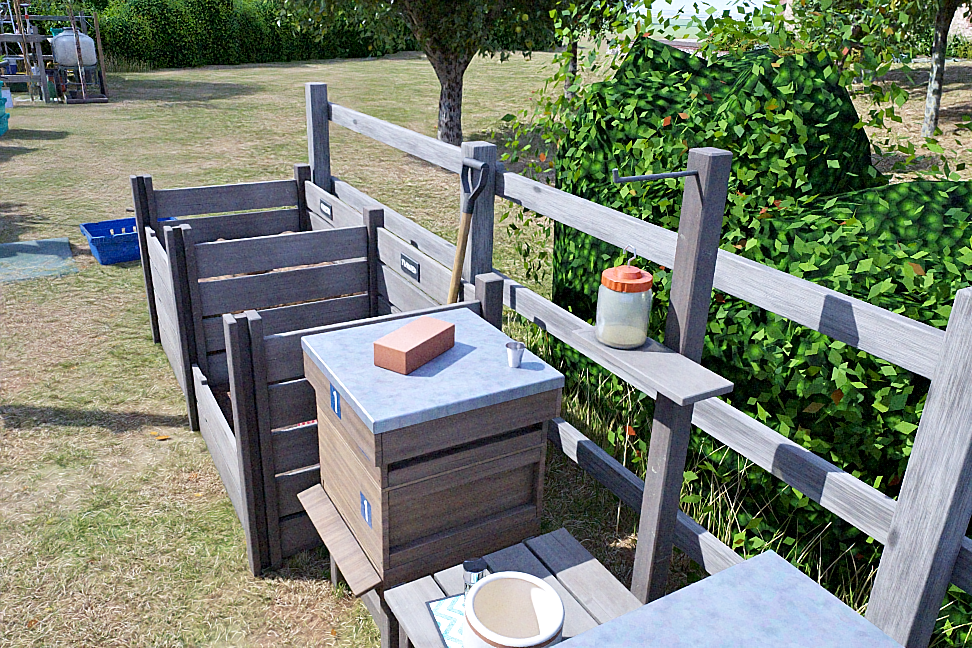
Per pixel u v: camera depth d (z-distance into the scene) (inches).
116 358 147.11
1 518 102.18
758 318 92.32
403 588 68.92
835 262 93.97
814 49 120.92
